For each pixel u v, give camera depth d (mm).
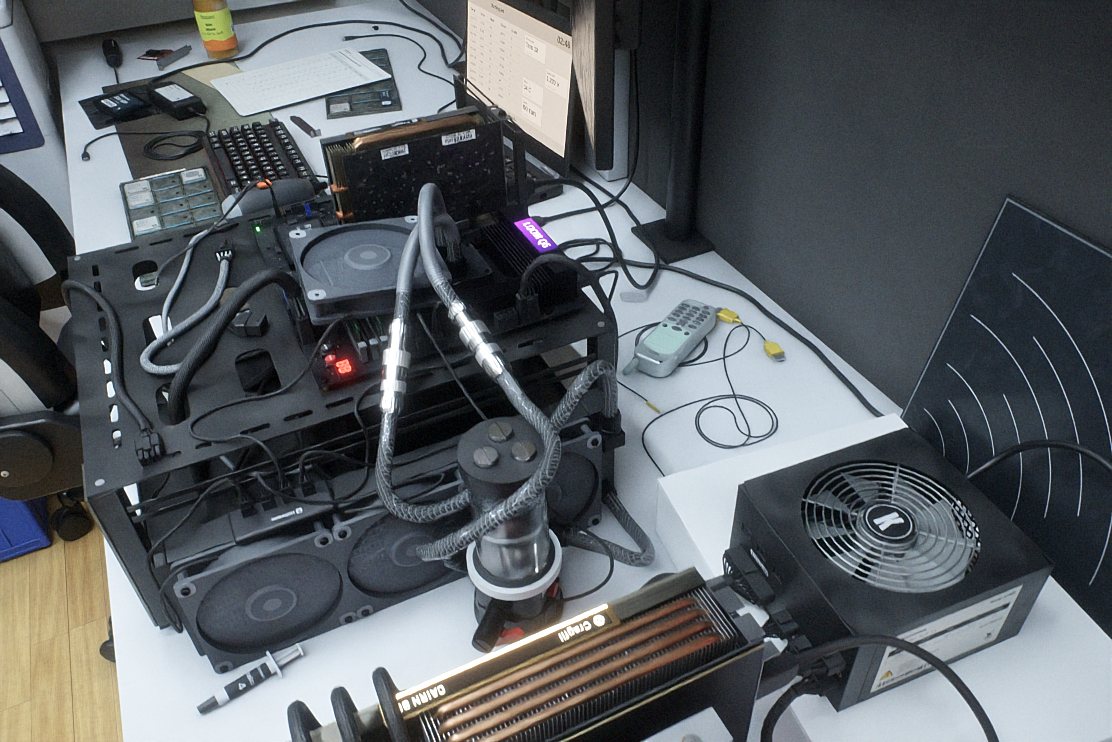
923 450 683
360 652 736
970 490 649
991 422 782
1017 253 738
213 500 854
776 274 1089
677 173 1147
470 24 1443
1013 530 619
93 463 663
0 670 1568
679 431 931
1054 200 705
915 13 775
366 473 724
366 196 831
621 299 1121
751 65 1009
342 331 770
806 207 996
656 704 447
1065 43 657
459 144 843
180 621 703
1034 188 719
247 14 2105
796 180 997
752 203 1090
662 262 1186
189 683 718
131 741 681
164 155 1474
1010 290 748
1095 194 672
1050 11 661
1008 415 766
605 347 785
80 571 1734
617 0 870
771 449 808
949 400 820
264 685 715
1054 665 632
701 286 1139
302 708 393
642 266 1173
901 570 622
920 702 613
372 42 1889
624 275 1164
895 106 829
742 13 995
